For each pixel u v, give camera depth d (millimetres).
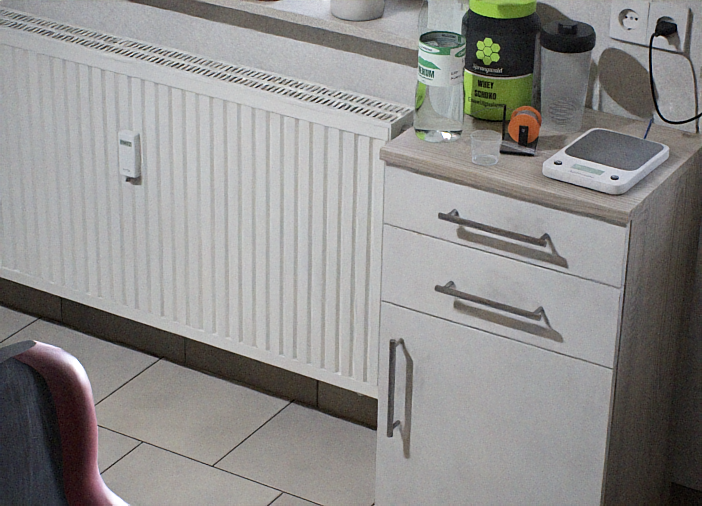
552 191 3166
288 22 3781
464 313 3366
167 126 3873
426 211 3324
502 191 3213
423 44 3261
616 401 3302
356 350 3842
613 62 3444
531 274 3261
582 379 3290
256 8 3720
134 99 3890
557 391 3327
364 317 3798
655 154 3251
